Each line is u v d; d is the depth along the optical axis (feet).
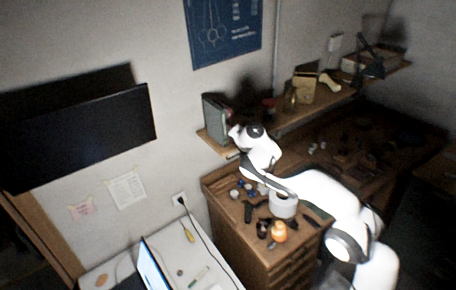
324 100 5.483
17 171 3.278
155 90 4.167
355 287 3.215
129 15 3.511
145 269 4.655
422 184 5.774
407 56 6.545
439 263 6.229
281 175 5.914
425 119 6.762
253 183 5.785
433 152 6.741
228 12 4.238
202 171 5.606
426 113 6.693
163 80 4.162
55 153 3.384
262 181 3.345
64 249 4.614
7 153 3.057
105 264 5.214
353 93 5.881
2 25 2.947
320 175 3.038
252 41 4.738
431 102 6.522
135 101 3.499
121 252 5.413
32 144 3.138
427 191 5.753
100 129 3.500
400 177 6.340
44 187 3.964
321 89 5.839
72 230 4.558
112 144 3.790
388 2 6.351
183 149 5.035
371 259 2.841
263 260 4.480
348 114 7.548
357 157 6.206
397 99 7.087
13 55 3.099
